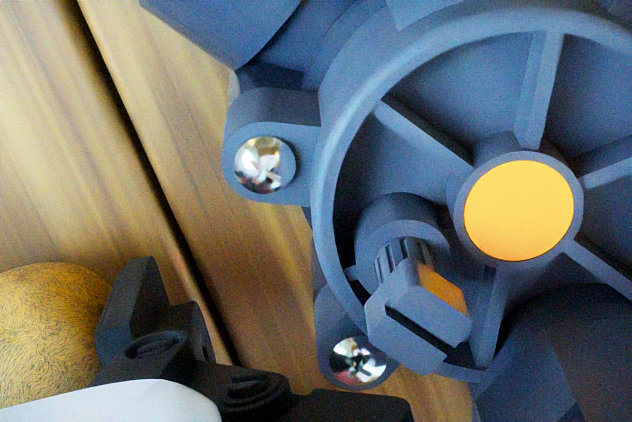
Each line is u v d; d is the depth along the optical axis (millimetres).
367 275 171
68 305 219
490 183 168
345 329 187
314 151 174
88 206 246
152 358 183
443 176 176
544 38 161
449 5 166
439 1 166
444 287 156
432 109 171
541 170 167
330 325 189
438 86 170
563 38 168
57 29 230
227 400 173
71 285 225
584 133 174
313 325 260
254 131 173
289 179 174
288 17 189
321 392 174
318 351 189
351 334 187
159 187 252
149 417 144
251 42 190
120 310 202
